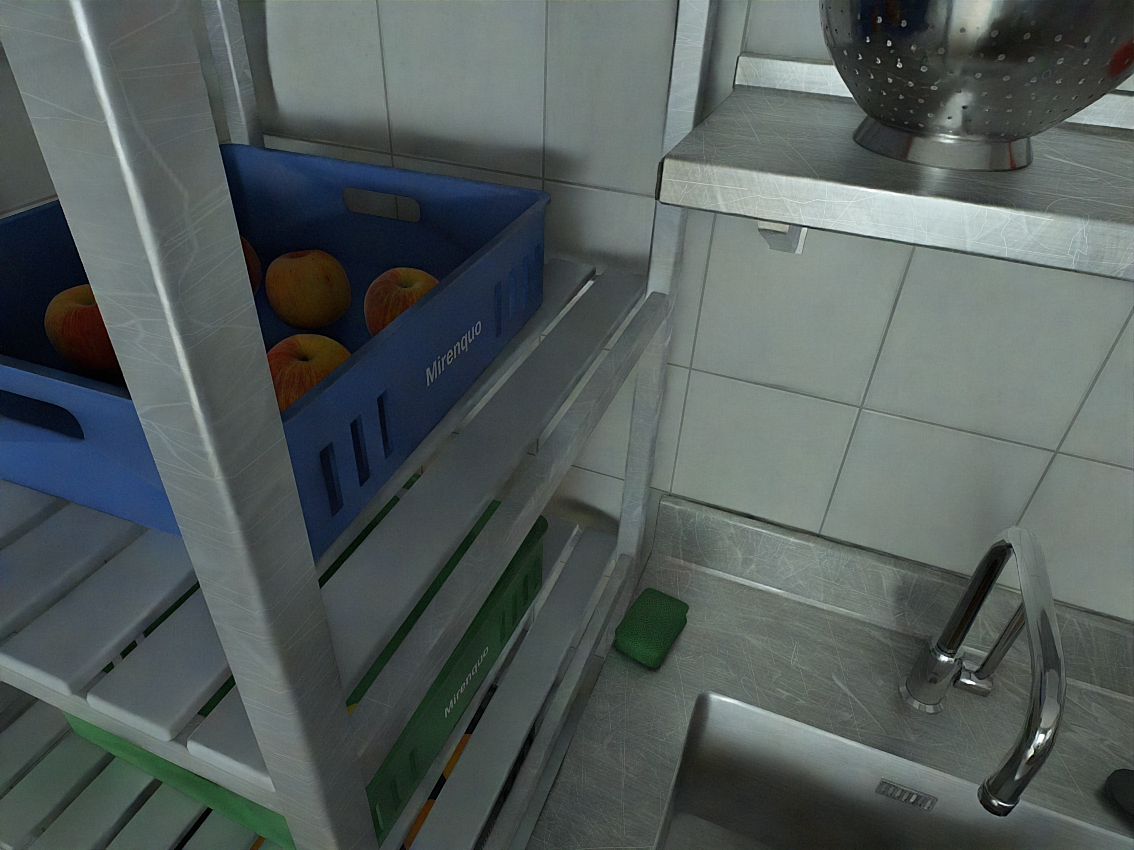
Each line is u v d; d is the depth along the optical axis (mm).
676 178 506
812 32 663
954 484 847
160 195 167
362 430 452
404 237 747
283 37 862
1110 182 487
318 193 754
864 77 486
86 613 404
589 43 739
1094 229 431
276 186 767
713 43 698
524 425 563
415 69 823
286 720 281
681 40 640
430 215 723
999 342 746
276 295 627
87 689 377
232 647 265
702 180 500
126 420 400
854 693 879
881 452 860
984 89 441
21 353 603
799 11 658
